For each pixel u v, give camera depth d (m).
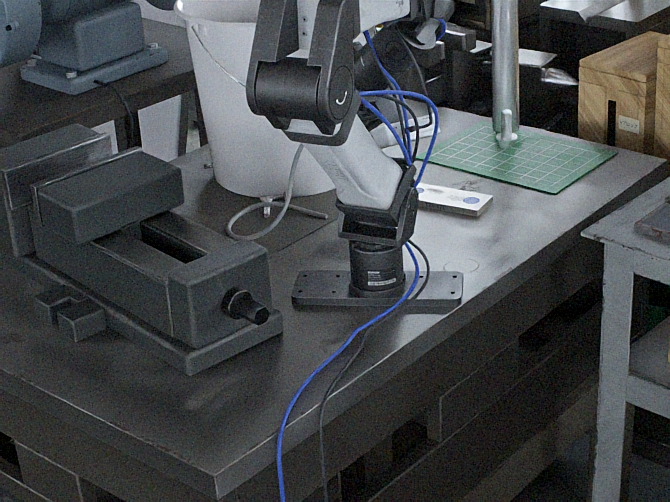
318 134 1.326
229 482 1.274
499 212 1.743
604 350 1.610
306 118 1.288
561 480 2.557
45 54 2.415
